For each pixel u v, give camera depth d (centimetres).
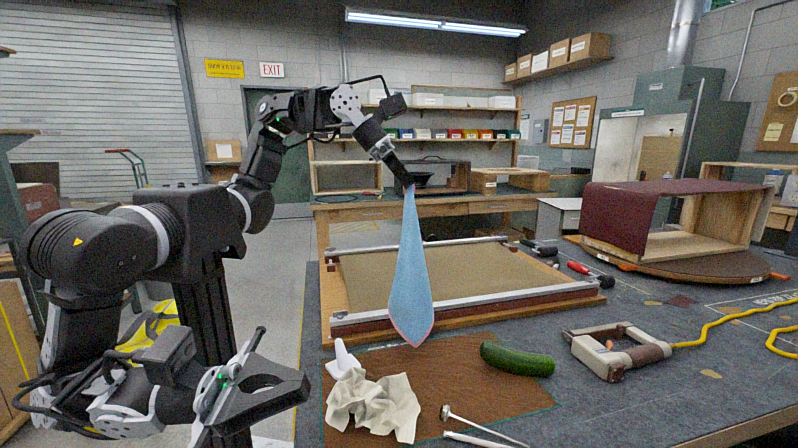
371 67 520.7
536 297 89.0
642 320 86.0
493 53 569.7
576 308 92.1
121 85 434.4
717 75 286.4
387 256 119.6
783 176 250.2
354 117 60.5
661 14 340.7
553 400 59.4
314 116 64.0
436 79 553.9
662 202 284.9
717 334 79.9
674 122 318.4
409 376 65.4
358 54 510.7
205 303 59.8
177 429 153.8
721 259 117.0
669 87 286.4
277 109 68.0
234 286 303.8
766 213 121.4
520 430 53.4
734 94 286.8
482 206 258.6
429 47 537.5
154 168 468.3
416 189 263.2
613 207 118.3
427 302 71.4
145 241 46.3
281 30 474.4
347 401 54.0
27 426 155.3
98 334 44.7
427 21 408.5
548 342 76.7
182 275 52.5
